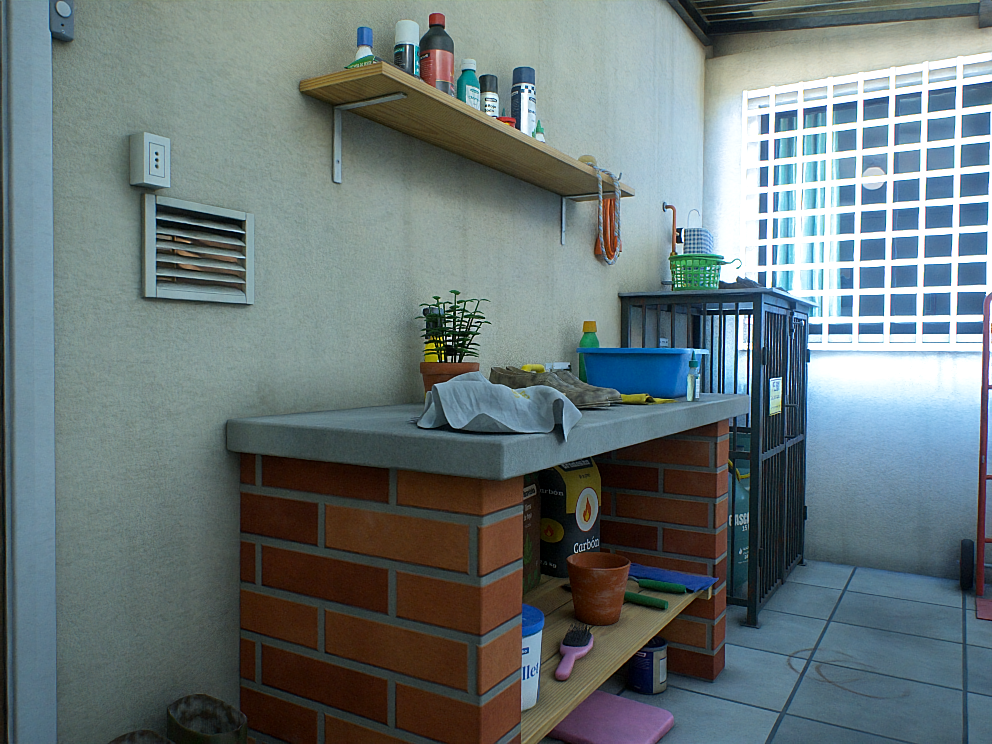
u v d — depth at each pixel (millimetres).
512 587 1162
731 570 2641
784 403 2948
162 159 1162
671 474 2202
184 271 1241
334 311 1536
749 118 3547
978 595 2959
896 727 1908
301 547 1267
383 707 1184
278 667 1300
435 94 1473
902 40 3223
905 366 3241
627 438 1416
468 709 1104
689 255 2771
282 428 1241
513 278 2144
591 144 2569
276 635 1300
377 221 1643
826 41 3373
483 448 1046
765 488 2723
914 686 2143
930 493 3203
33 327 1026
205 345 1276
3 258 1006
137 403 1173
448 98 1510
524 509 1946
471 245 1958
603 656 1573
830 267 3353
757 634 2527
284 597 1289
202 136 1262
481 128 1665
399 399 1721
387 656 1178
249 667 1336
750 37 3673
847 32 3457
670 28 3221
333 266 1531
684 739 1839
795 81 3441
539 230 2269
